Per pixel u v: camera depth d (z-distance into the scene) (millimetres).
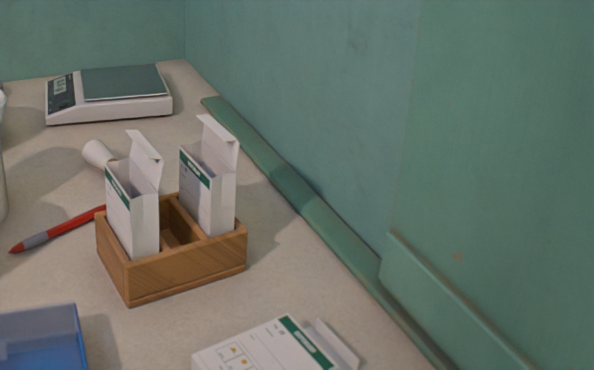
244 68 908
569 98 342
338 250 616
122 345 518
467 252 442
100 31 1096
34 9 1048
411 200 507
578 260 339
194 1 1081
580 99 334
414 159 499
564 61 343
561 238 352
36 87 1043
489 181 416
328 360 458
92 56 1106
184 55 1161
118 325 541
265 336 487
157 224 557
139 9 1106
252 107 895
